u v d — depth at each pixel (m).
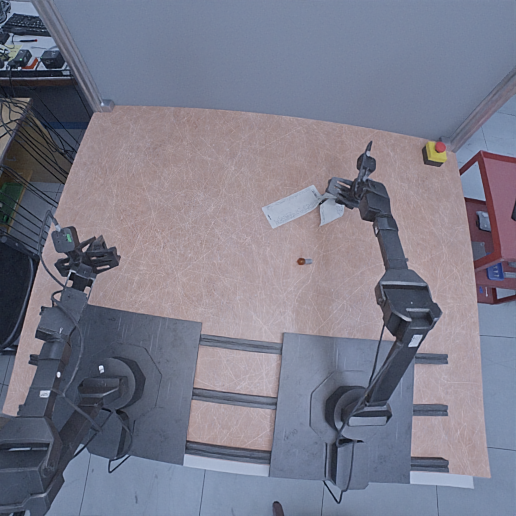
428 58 0.776
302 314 0.879
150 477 1.360
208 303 0.888
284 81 0.957
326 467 0.702
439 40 0.719
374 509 1.312
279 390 0.777
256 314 0.879
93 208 0.984
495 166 1.013
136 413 0.743
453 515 1.302
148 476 1.361
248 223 0.969
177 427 0.743
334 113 1.061
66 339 0.497
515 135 2.097
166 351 0.807
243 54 0.873
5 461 0.347
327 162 1.046
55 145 1.485
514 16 0.641
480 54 0.732
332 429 0.735
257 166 1.037
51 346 0.480
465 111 0.925
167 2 0.724
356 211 0.987
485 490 1.336
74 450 0.459
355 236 0.958
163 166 1.036
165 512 1.305
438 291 0.900
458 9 0.642
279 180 1.020
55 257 0.927
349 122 1.091
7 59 1.245
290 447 0.728
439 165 1.041
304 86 0.965
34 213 1.830
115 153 1.055
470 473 0.727
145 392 0.762
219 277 0.913
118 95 1.079
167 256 0.932
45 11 0.721
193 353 0.807
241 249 0.941
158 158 1.046
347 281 0.911
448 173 1.045
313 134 1.085
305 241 0.951
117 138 1.077
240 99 1.058
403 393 0.770
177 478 1.362
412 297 0.517
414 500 1.323
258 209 0.985
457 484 0.721
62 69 1.169
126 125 1.097
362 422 0.624
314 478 0.701
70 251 0.596
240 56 0.881
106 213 0.978
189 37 0.829
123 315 0.837
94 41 0.850
